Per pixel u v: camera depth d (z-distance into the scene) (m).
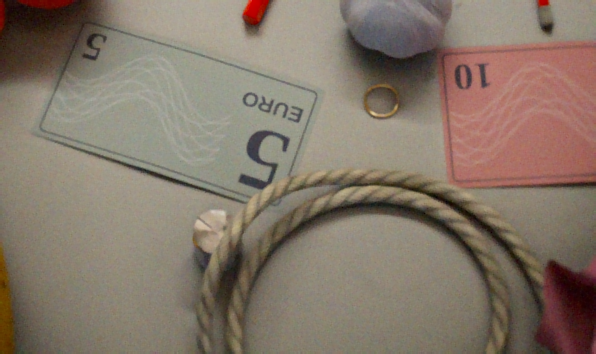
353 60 0.758
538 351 0.699
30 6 0.776
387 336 0.704
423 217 0.726
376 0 0.727
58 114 0.752
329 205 0.723
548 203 0.726
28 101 0.756
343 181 0.723
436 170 0.734
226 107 0.749
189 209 0.731
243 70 0.757
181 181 0.737
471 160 0.735
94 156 0.744
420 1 0.727
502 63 0.754
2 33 0.771
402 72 0.755
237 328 0.700
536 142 0.736
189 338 0.707
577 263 0.714
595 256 0.691
